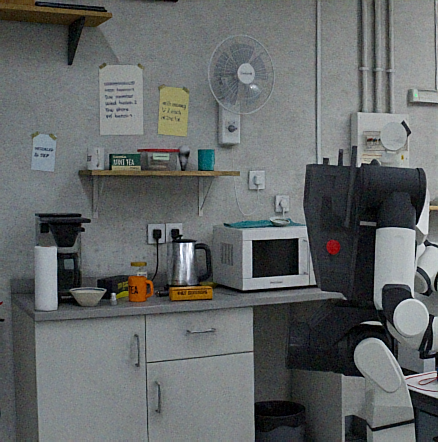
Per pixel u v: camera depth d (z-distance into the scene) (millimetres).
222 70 4008
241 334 3425
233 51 3910
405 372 4248
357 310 2010
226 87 4014
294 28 4246
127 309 3133
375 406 1986
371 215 1874
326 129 4314
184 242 3578
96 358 3074
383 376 1985
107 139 3667
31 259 3437
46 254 2994
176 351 3259
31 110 3482
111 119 3681
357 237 1966
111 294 3181
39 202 3475
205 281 3866
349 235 1987
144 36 3796
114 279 3357
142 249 3724
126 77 3733
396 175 1854
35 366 2951
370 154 4370
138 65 3768
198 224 3886
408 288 1780
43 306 2975
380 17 4510
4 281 3363
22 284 3389
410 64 4646
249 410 3418
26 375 3100
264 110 4121
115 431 3090
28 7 3243
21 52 3472
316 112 4287
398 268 1794
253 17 4119
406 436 2016
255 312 4019
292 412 3863
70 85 3587
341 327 2001
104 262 3619
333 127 4339
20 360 3208
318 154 4265
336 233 1983
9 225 3394
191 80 3915
